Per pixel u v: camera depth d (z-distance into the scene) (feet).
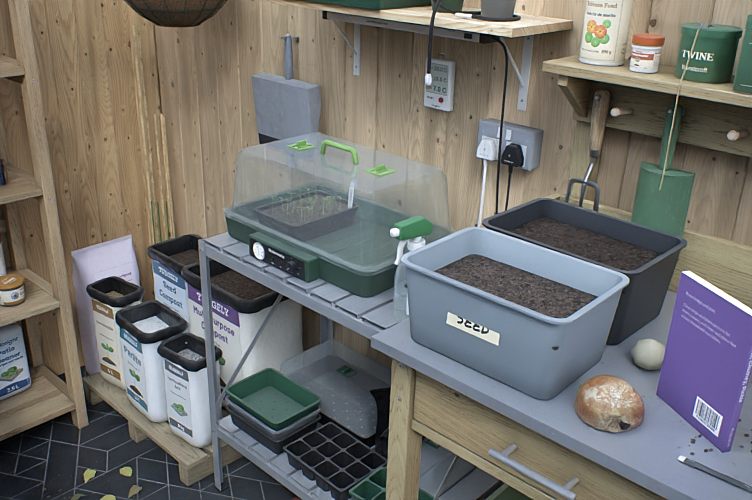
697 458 3.549
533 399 3.953
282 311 7.975
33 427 8.556
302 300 5.855
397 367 4.577
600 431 3.719
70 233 9.064
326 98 7.343
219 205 9.139
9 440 8.332
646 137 5.239
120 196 9.409
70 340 8.138
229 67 8.267
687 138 4.818
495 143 5.911
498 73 5.923
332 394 7.874
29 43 6.921
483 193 6.085
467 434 4.367
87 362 9.411
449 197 6.613
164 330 7.826
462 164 6.415
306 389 7.280
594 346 4.121
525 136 5.730
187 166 9.398
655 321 4.778
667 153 4.548
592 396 3.714
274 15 7.537
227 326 7.911
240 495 7.660
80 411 8.495
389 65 6.678
